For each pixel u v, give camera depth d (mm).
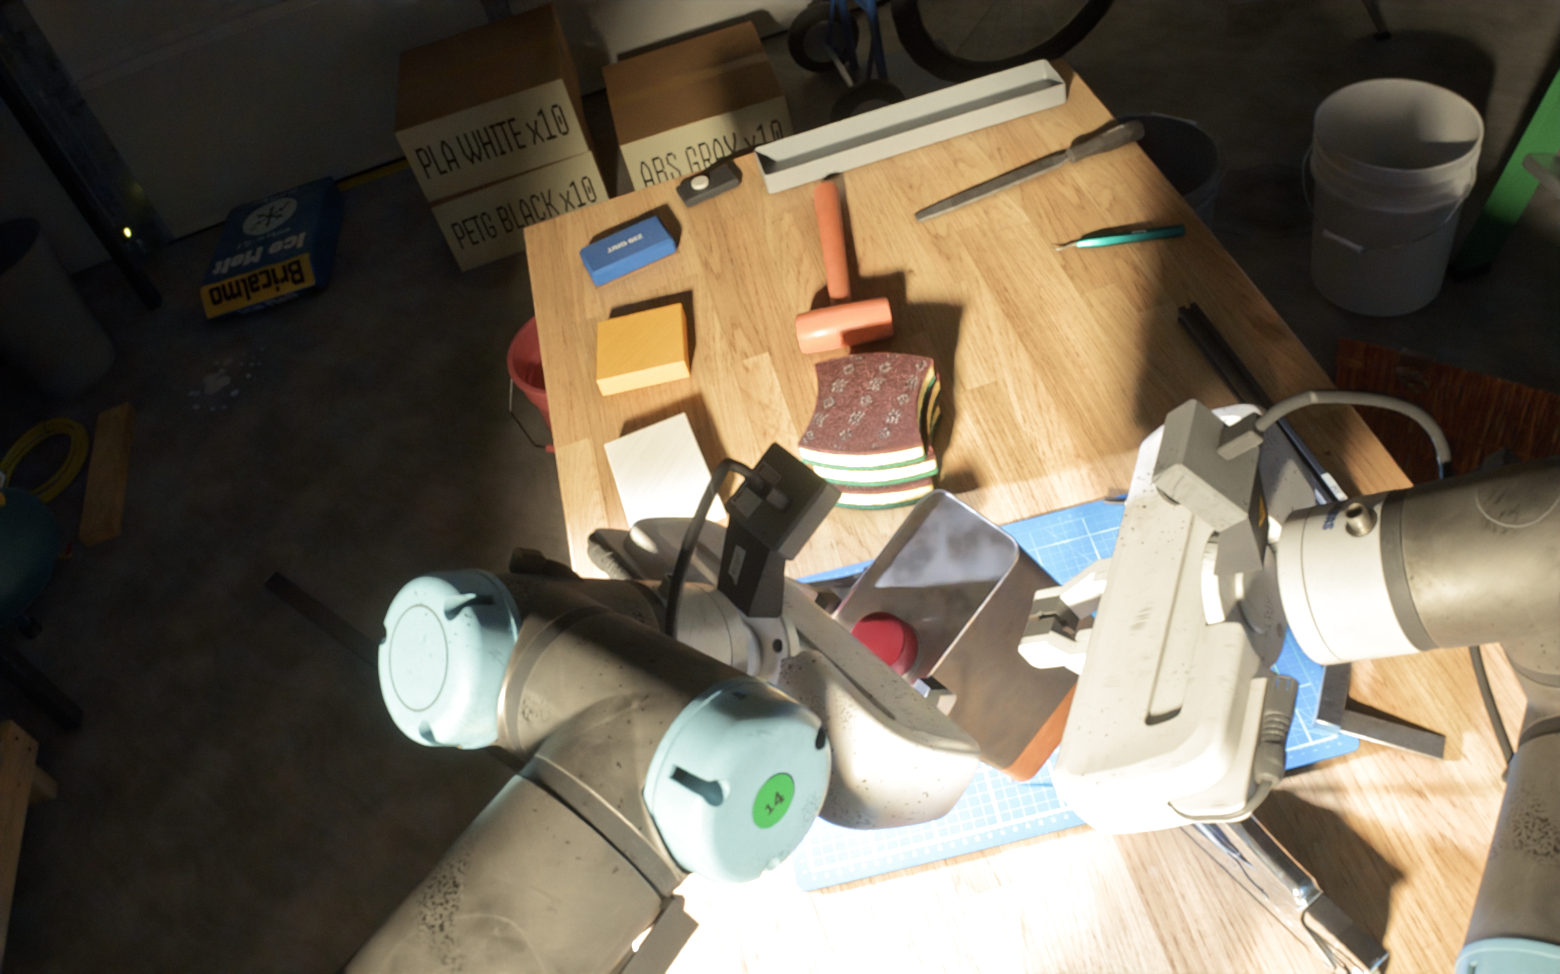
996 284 1369
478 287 3112
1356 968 791
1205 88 2996
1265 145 2802
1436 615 428
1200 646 485
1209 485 444
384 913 2009
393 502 2661
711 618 507
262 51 3298
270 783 2237
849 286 1388
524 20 3124
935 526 639
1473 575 414
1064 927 893
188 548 2717
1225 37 3126
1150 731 474
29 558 2548
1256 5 3197
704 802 360
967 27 3420
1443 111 2249
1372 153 2396
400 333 3061
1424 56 2901
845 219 1506
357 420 2874
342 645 2422
